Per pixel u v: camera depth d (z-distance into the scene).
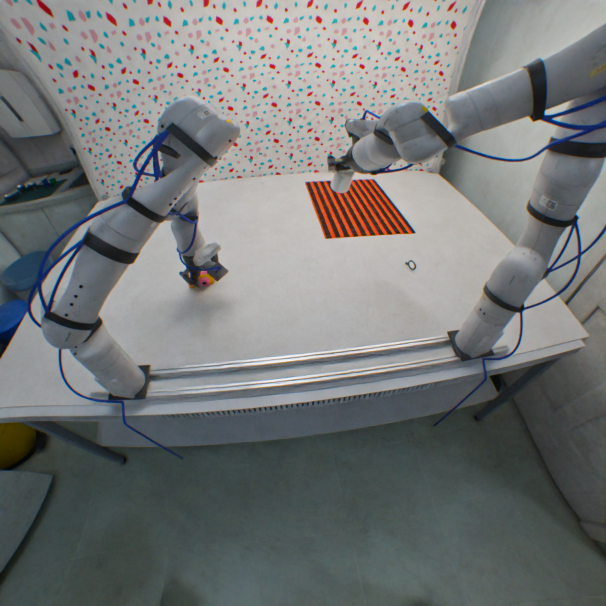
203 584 0.951
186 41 0.969
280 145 1.435
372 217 1.250
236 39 0.992
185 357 0.783
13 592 0.962
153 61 1.002
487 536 1.053
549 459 1.220
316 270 1.020
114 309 0.901
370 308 0.903
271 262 1.050
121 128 1.199
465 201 1.397
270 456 1.370
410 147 0.391
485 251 1.109
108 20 0.898
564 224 0.436
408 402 1.326
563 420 1.150
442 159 1.711
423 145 0.382
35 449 1.284
